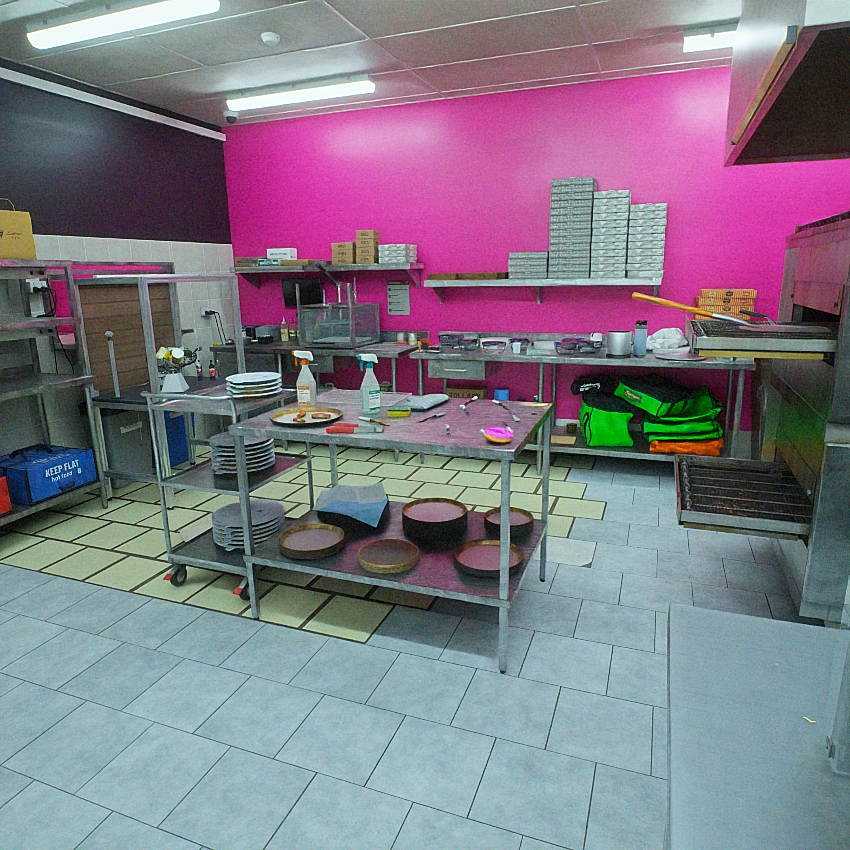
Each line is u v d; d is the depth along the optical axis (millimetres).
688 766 749
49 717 2132
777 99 3113
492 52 3833
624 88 4383
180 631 2648
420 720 2096
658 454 4249
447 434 2301
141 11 2985
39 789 1827
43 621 2738
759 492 2789
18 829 1691
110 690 2271
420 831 1674
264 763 1920
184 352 4148
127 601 2900
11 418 3945
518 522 2822
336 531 2799
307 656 2461
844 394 2077
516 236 4897
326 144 5281
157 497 4274
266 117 5313
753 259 4348
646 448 4397
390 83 4429
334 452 3278
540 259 4563
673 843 647
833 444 2136
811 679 902
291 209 5544
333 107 5040
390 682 2295
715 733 802
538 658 2422
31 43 3284
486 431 2192
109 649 2524
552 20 3350
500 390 5060
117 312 4239
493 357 4482
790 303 2901
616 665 2369
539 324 4996
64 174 4173
